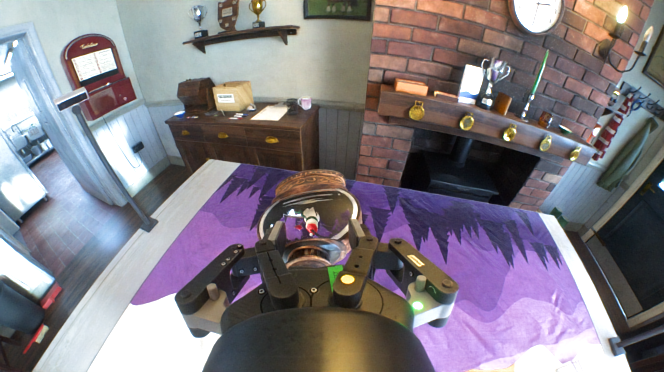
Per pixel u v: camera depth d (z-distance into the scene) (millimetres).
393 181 1324
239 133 1349
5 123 1797
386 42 819
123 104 1480
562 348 292
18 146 2065
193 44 1238
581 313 345
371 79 947
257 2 1013
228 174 868
